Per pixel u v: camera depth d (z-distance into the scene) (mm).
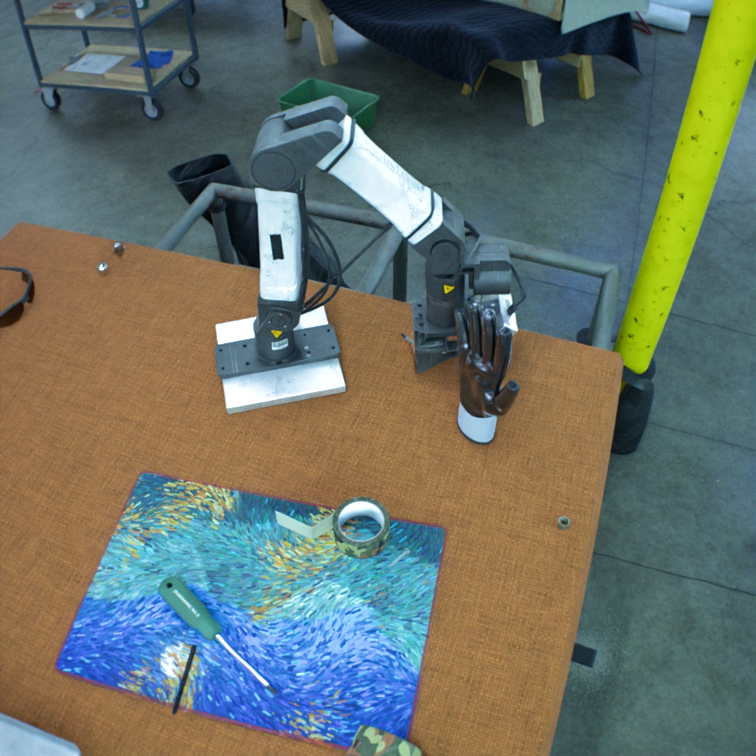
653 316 1822
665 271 1706
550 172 3106
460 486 1024
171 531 976
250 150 3251
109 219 2932
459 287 1022
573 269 1801
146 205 2988
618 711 1622
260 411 1117
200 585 923
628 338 1918
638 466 2091
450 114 3448
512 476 1033
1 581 923
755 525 1943
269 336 1085
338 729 800
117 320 1256
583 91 3549
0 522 985
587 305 2544
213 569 939
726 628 1745
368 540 924
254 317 1253
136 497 1012
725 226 2865
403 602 907
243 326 1215
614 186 3041
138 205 2990
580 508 995
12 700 814
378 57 3899
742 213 2930
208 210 2147
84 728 796
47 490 1023
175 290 1304
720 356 2377
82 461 1057
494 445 1070
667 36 4208
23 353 1208
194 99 3616
